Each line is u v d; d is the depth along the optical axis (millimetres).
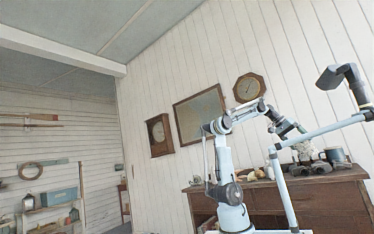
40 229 2680
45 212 3078
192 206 1221
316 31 1095
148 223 1915
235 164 1365
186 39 1712
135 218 2049
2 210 2705
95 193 3771
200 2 1601
